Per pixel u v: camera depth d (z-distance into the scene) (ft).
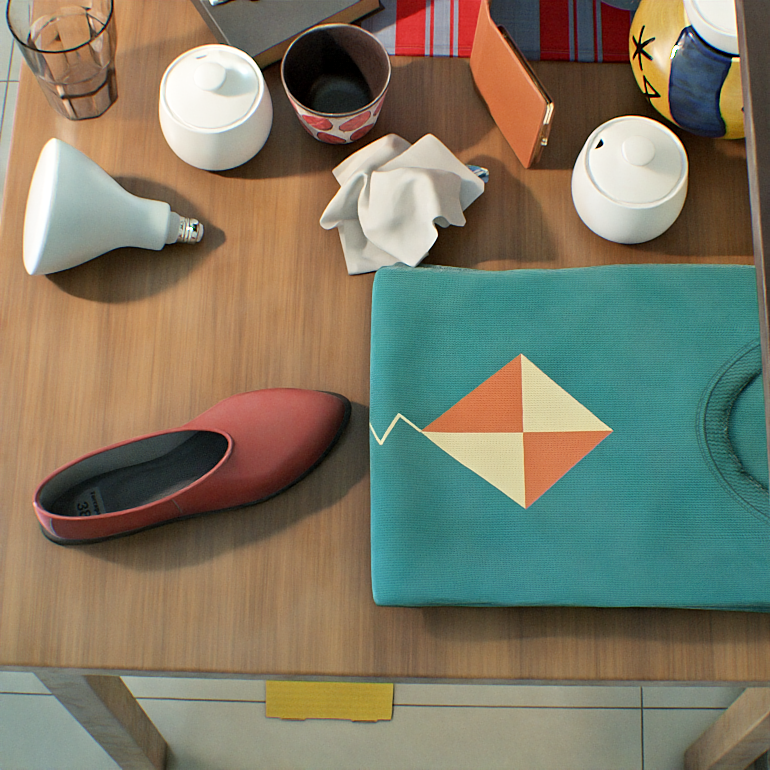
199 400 4.528
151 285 4.645
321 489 4.444
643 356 4.452
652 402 4.405
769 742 5.633
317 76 4.819
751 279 4.524
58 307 4.621
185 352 4.576
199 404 4.524
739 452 4.386
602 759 6.641
